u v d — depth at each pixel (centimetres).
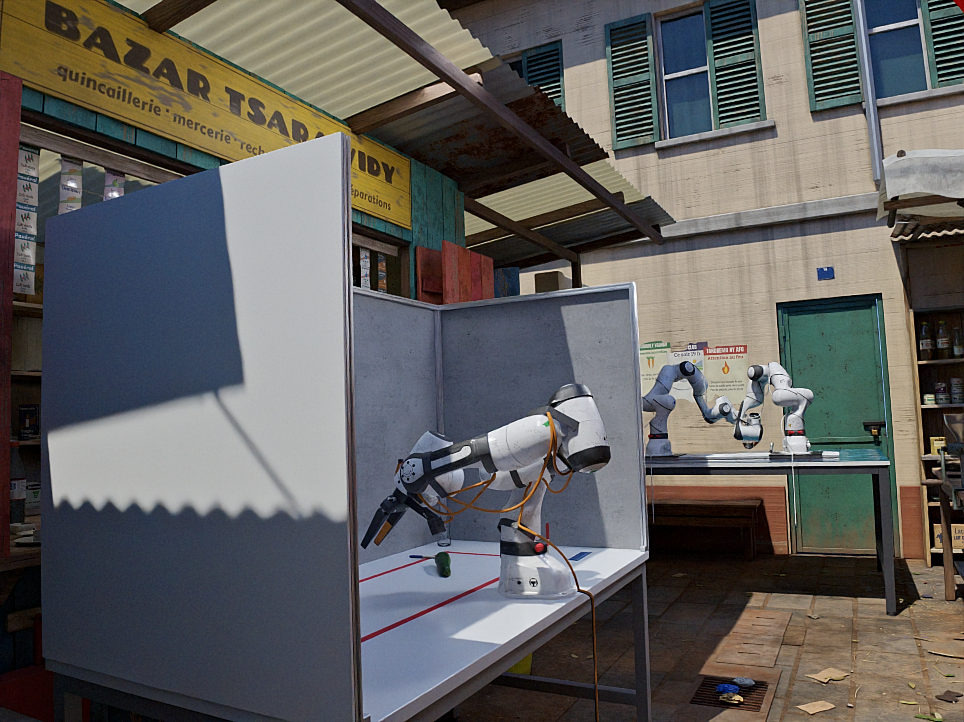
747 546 562.7
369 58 264.2
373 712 117.0
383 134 328.7
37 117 186.5
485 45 740.1
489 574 221.3
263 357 121.0
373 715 115.8
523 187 417.7
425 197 355.8
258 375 121.3
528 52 719.4
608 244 534.3
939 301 536.8
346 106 295.4
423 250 343.4
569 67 694.0
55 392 149.5
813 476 577.5
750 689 298.9
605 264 665.6
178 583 128.0
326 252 115.7
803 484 580.7
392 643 154.4
